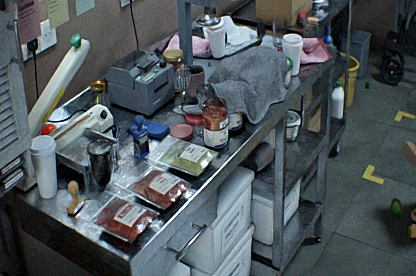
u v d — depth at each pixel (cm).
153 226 162.7
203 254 216.5
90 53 226.1
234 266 233.7
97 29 227.0
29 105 202.9
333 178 344.5
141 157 191.3
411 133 381.9
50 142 171.4
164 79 217.6
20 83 147.5
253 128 204.3
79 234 161.1
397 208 306.5
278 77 217.1
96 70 231.1
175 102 222.6
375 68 467.9
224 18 271.5
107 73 219.1
